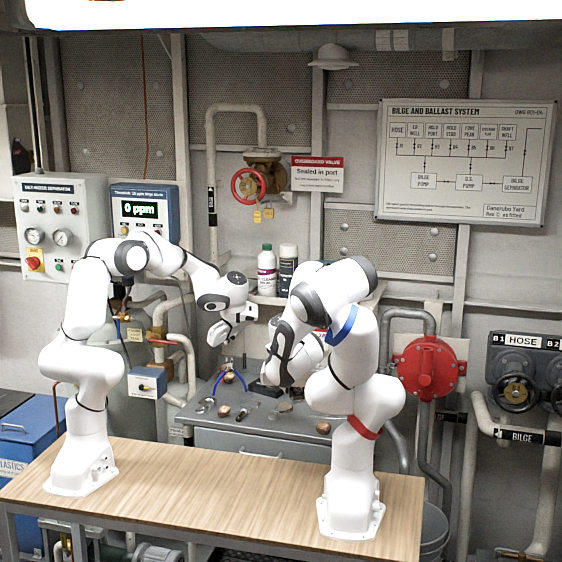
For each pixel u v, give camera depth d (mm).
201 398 2398
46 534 2579
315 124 2487
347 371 1611
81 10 1396
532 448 2665
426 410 2391
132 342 2550
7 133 2610
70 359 1886
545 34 1783
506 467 2717
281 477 1986
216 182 2580
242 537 1731
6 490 1920
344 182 2587
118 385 2589
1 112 2592
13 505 1889
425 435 2420
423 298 2557
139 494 1902
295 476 1991
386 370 2399
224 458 2086
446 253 2521
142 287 2964
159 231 2279
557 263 2449
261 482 1961
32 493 1906
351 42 1929
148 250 1995
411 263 2569
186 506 1849
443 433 2679
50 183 2272
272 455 2196
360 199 2587
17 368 3285
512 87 2332
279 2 1281
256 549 1733
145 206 2278
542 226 2347
